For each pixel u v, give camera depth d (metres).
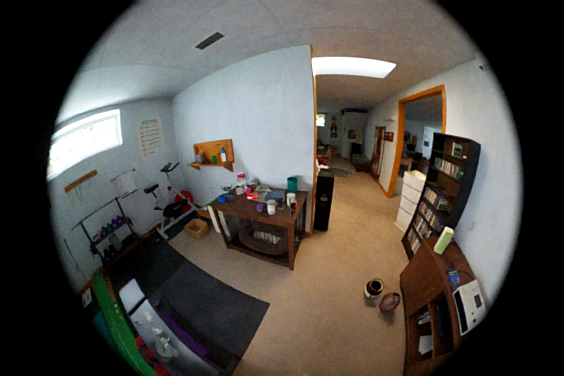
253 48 0.949
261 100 1.321
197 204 2.527
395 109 2.075
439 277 0.408
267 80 1.206
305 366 0.421
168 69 0.824
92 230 0.546
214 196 2.194
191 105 1.641
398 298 0.620
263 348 0.577
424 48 0.365
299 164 1.477
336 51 0.984
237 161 1.739
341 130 6.550
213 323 0.719
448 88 0.514
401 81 1.255
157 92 1.227
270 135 1.454
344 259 1.402
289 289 1.123
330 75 1.717
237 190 1.509
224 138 1.669
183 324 0.612
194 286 1.039
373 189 3.077
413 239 1.210
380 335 0.516
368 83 1.762
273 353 0.540
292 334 0.701
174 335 0.318
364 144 5.236
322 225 1.880
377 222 1.934
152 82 0.896
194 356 0.245
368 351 0.420
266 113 1.366
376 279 0.946
